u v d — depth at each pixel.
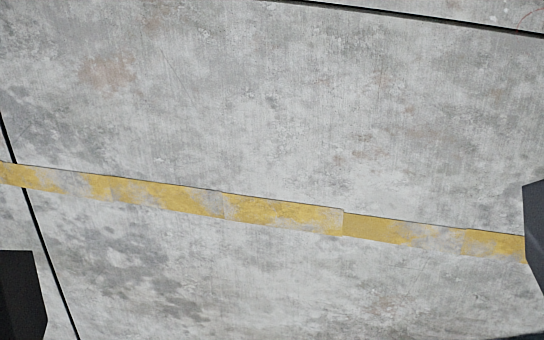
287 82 1.512
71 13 1.484
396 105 1.502
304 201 1.741
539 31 1.321
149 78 1.569
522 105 1.442
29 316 0.116
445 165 1.588
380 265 1.850
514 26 1.325
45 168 1.825
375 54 1.427
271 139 1.627
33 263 0.121
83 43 1.533
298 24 1.411
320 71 1.479
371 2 1.349
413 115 1.511
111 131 1.697
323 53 1.447
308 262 1.891
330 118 1.557
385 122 1.537
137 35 1.496
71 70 1.590
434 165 1.593
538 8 1.289
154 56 1.526
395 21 1.368
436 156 1.575
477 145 1.534
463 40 1.367
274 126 1.600
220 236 1.882
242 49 1.475
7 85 1.654
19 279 0.114
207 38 1.471
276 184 1.719
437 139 1.543
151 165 1.750
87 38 1.522
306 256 1.876
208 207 1.814
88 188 1.847
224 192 1.769
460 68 1.412
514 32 1.337
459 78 1.428
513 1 1.290
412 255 1.804
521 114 1.458
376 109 1.518
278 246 1.869
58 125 1.714
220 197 1.782
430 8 1.334
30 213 1.965
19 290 0.113
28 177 1.861
